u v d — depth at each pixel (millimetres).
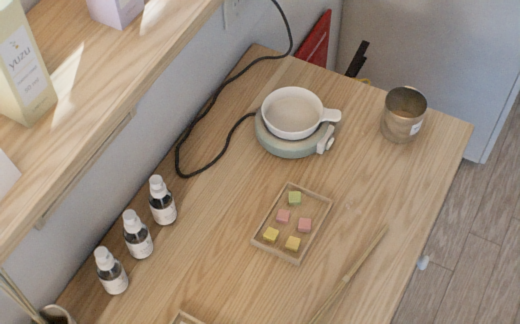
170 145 1101
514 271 1832
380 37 1766
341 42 1857
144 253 954
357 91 1167
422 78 1804
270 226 1000
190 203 1031
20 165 529
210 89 1161
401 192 1037
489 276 1825
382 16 1705
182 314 905
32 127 553
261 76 1192
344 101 1153
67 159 532
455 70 1719
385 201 1027
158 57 601
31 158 533
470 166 2056
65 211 873
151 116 995
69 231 904
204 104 1163
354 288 940
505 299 1781
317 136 1059
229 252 978
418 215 1011
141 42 613
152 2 647
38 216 518
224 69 1183
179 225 1008
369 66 1874
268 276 954
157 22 629
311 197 1030
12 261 801
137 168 1022
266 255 974
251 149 1093
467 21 1577
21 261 820
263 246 969
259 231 992
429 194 1034
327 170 1065
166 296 937
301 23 1484
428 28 1657
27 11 649
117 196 997
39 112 555
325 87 1174
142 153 1017
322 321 910
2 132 550
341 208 1021
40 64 529
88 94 574
